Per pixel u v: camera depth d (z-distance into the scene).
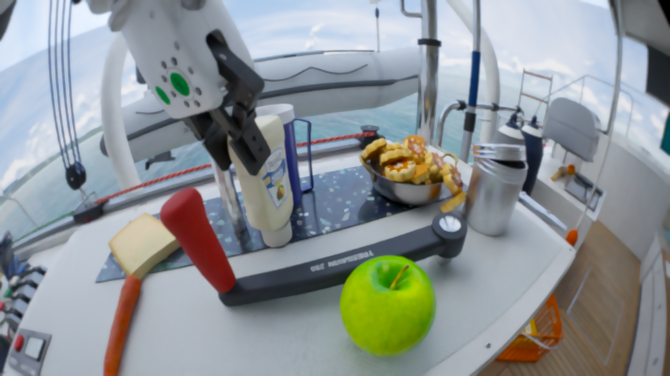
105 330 0.158
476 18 0.346
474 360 0.138
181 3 0.085
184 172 0.454
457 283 0.207
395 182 0.306
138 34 0.087
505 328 0.151
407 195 0.306
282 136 0.237
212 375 0.147
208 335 0.180
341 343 0.174
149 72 0.117
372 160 0.387
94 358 0.124
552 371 0.508
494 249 0.236
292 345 0.175
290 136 0.303
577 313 0.658
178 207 0.139
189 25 0.090
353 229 0.300
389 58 1.384
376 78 1.339
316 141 0.521
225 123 0.150
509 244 0.237
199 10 0.091
